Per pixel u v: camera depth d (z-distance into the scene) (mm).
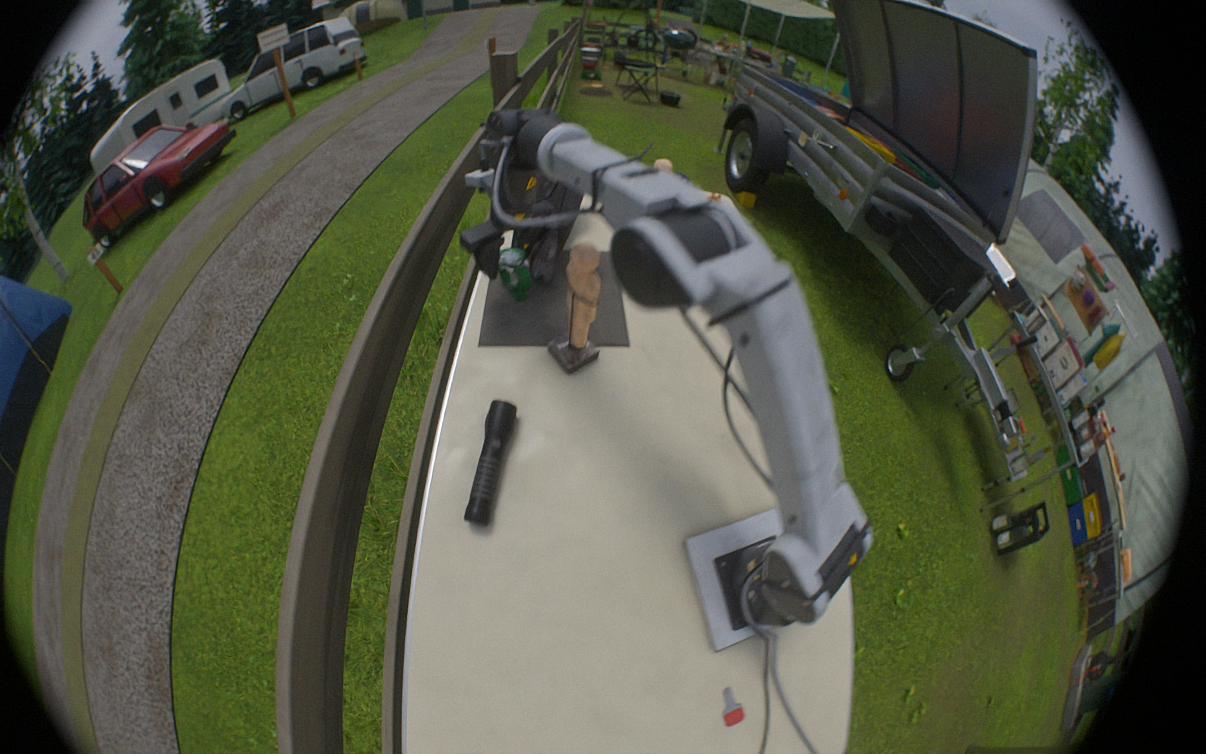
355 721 639
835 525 213
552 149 282
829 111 1808
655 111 3255
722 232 221
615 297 565
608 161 253
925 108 1168
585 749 246
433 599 327
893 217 1132
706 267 201
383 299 431
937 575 875
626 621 328
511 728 256
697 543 363
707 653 307
